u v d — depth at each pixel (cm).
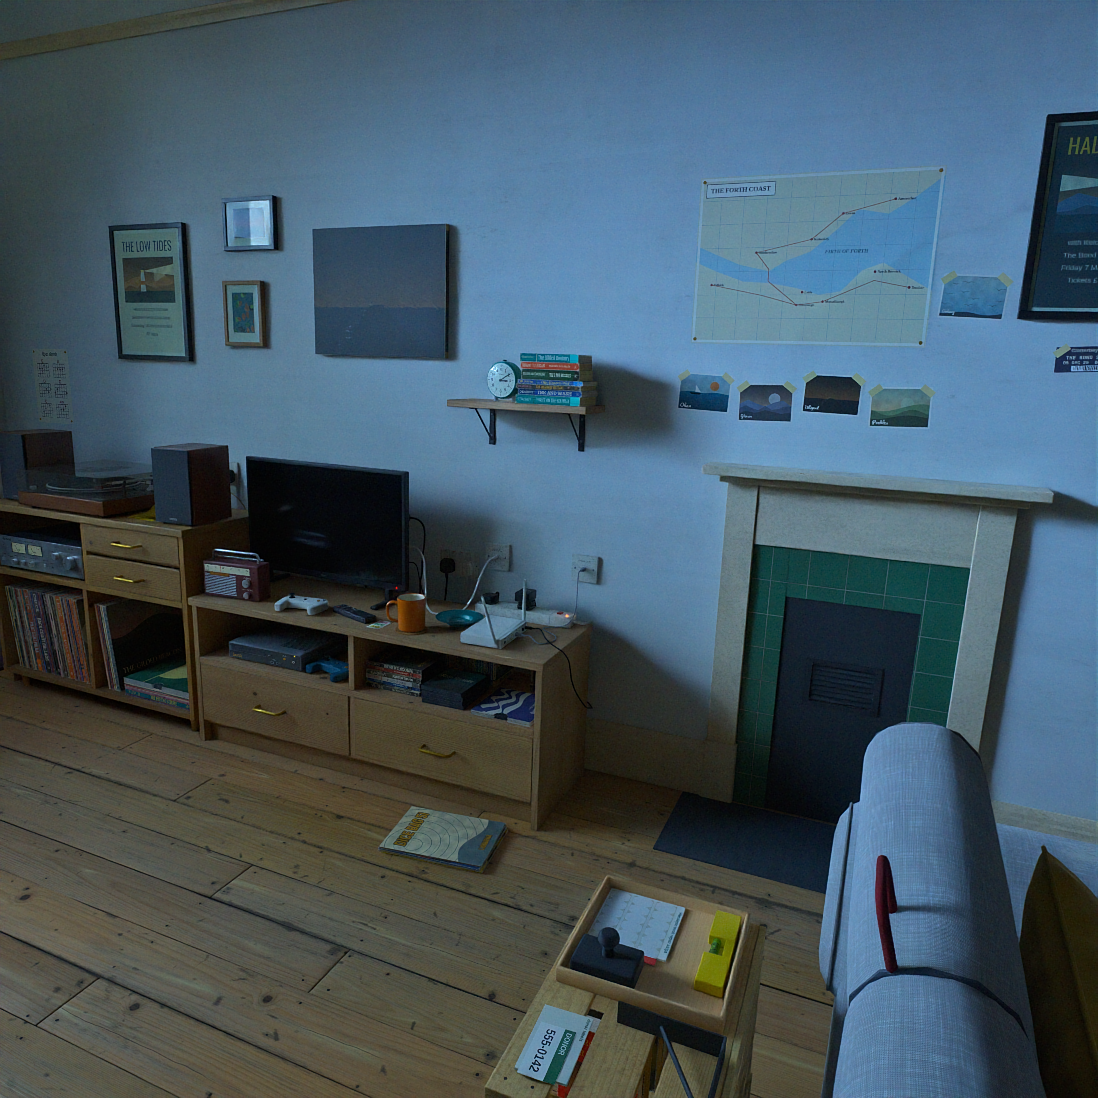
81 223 306.9
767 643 233.0
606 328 235.3
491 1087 88.4
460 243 248.1
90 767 252.7
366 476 255.6
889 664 221.4
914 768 81.1
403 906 193.8
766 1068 151.8
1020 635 208.0
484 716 228.7
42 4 294.6
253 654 261.7
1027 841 105.5
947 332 201.7
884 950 54.7
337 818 229.9
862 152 201.6
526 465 253.4
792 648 231.0
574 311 238.1
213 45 269.3
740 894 202.8
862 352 210.1
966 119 191.8
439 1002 165.0
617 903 118.5
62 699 301.0
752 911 196.4
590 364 233.6
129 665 292.3
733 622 234.5
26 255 321.5
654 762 253.2
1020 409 198.7
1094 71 180.6
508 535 260.5
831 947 105.0
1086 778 208.2
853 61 198.6
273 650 258.3
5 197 320.1
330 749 251.3
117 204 298.2
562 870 209.9
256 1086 144.2
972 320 199.1
